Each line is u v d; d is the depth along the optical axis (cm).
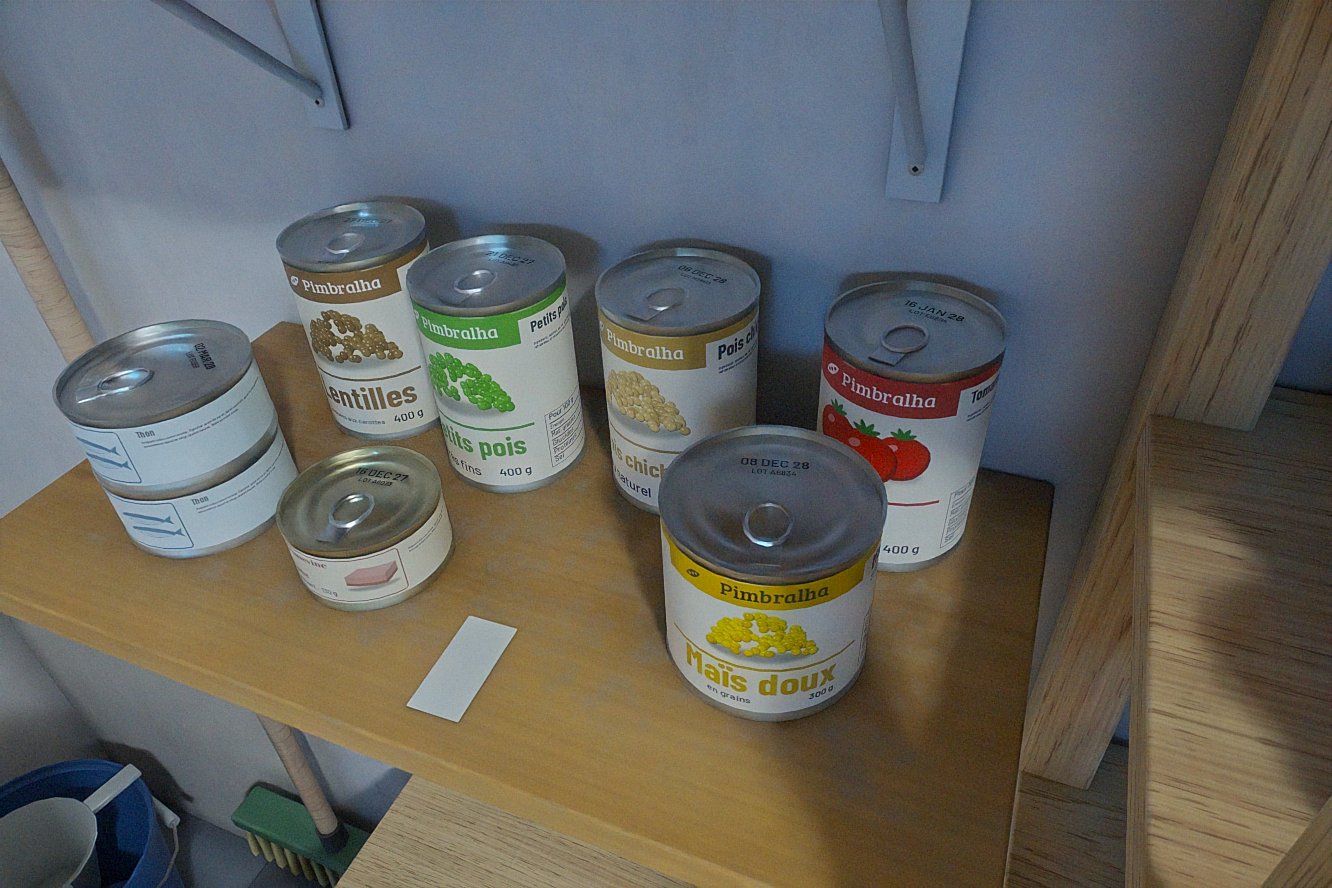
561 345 43.8
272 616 40.8
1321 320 36.8
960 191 39.3
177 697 115.0
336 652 39.1
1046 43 34.7
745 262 45.6
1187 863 22.6
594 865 79.6
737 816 32.5
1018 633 38.5
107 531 45.7
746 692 34.7
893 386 35.5
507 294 41.6
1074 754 50.7
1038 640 53.0
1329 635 27.9
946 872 30.7
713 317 39.3
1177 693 26.5
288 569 43.1
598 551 43.3
